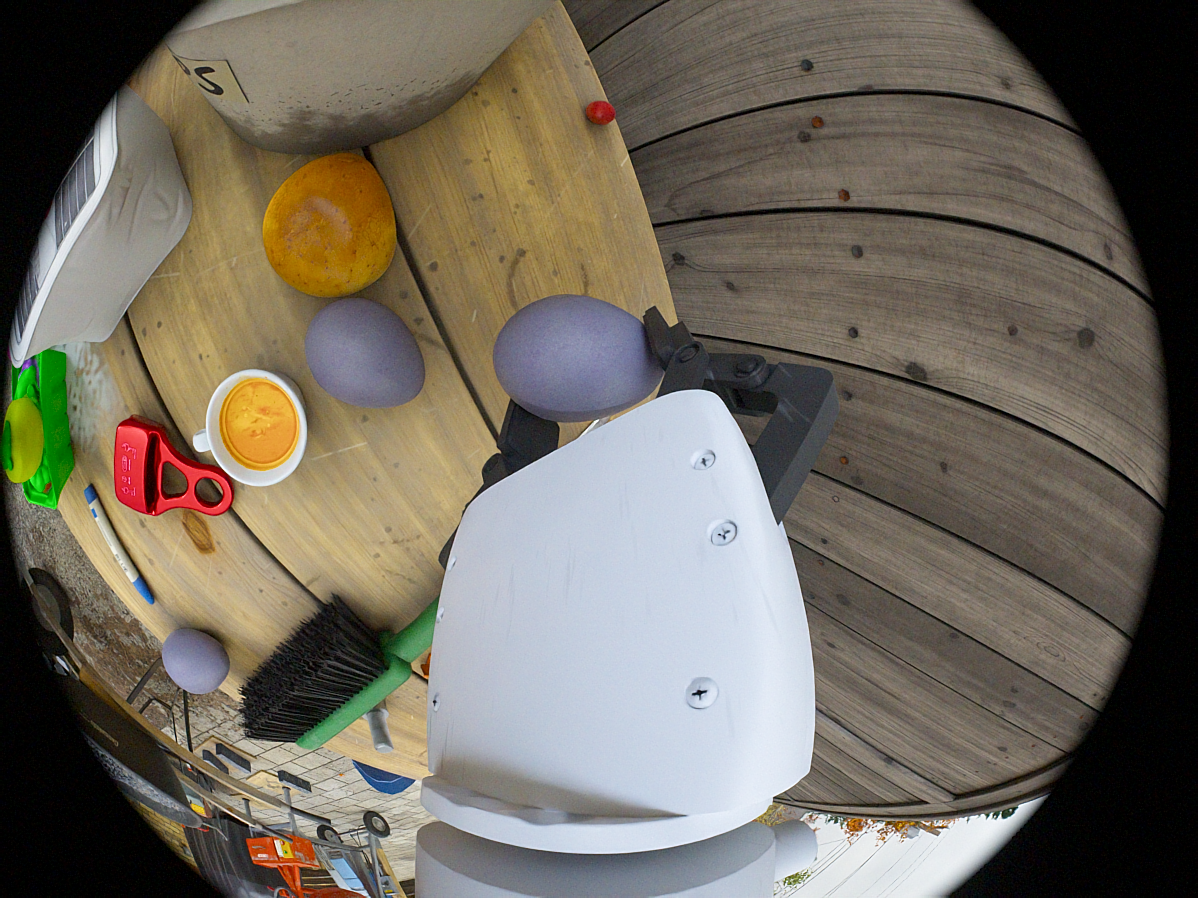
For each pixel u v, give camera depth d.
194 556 0.155
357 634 0.217
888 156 0.134
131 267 0.064
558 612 0.067
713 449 0.074
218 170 0.097
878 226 0.177
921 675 0.303
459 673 0.071
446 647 0.081
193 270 0.115
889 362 0.231
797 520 0.433
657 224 0.387
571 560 0.074
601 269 0.278
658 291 0.315
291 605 0.213
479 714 0.059
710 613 0.052
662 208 0.338
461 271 0.222
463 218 0.209
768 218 0.252
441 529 0.273
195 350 0.133
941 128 0.083
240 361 0.156
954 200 0.111
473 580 0.092
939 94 0.066
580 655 0.057
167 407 0.127
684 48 0.179
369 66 0.070
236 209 0.120
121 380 0.094
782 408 0.087
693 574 0.058
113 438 0.095
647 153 0.301
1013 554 0.157
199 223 0.105
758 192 0.243
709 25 0.145
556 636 0.063
